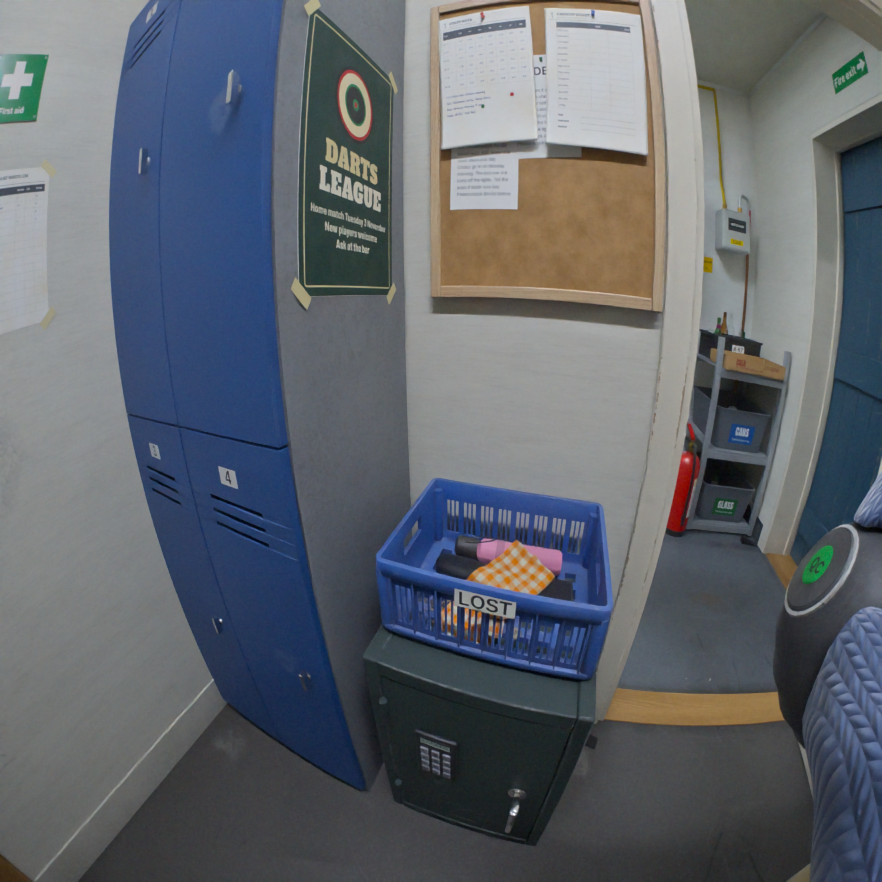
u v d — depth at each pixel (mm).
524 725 507
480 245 708
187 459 578
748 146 1514
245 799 702
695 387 2020
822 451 1267
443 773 608
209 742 828
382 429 761
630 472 743
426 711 576
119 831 441
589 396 732
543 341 734
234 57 326
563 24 496
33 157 288
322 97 428
